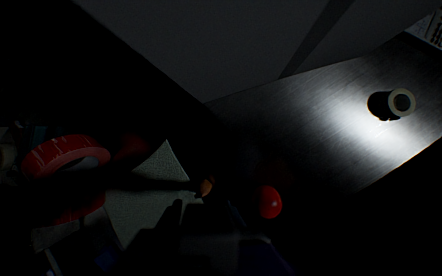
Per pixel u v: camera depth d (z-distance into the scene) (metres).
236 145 0.252
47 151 0.188
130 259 0.055
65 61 0.338
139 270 0.050
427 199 0.873
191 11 0.075
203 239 0.052
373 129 0.211
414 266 0.543
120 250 0.294
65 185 0.228
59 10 0.174
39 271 0.247
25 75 0.419
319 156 0.226
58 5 0.172
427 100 0.195
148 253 0.060
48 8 0.175
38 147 0.187
